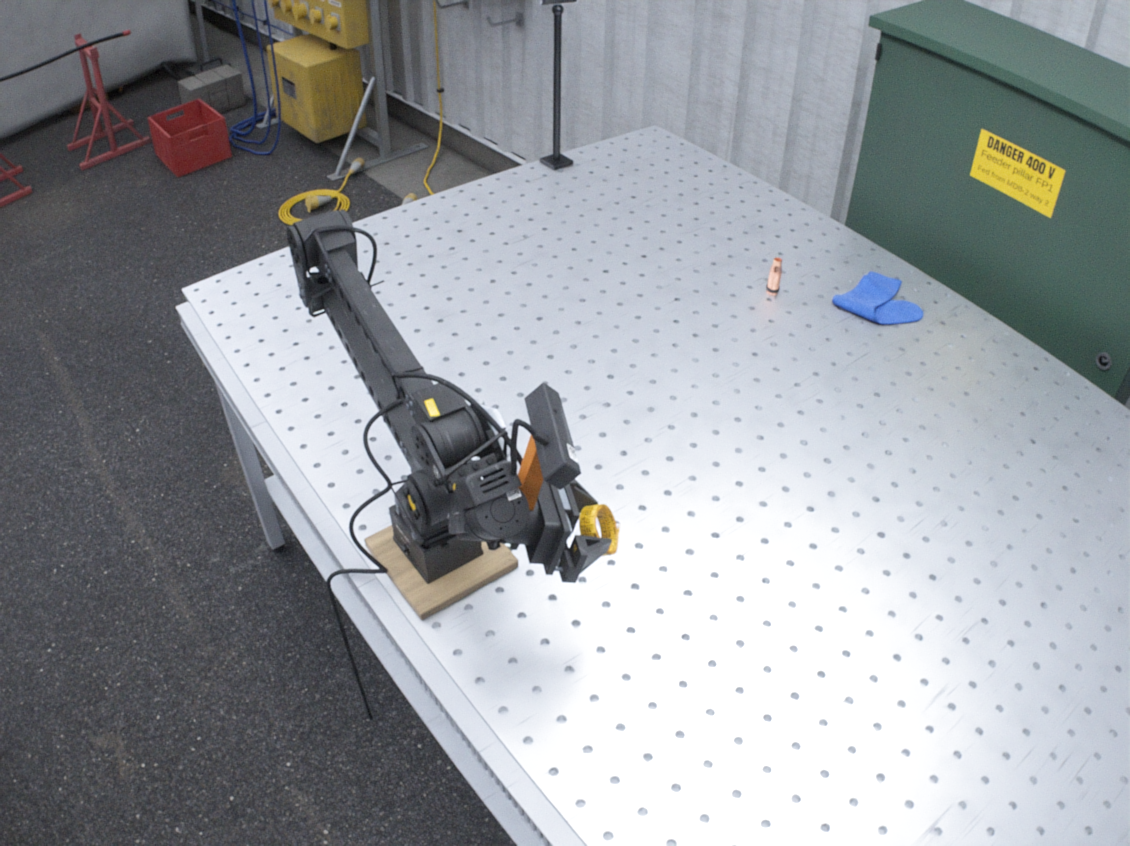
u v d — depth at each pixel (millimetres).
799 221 1887
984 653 1063
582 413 1421
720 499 1282
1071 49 1539
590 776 964
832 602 1139
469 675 1067
